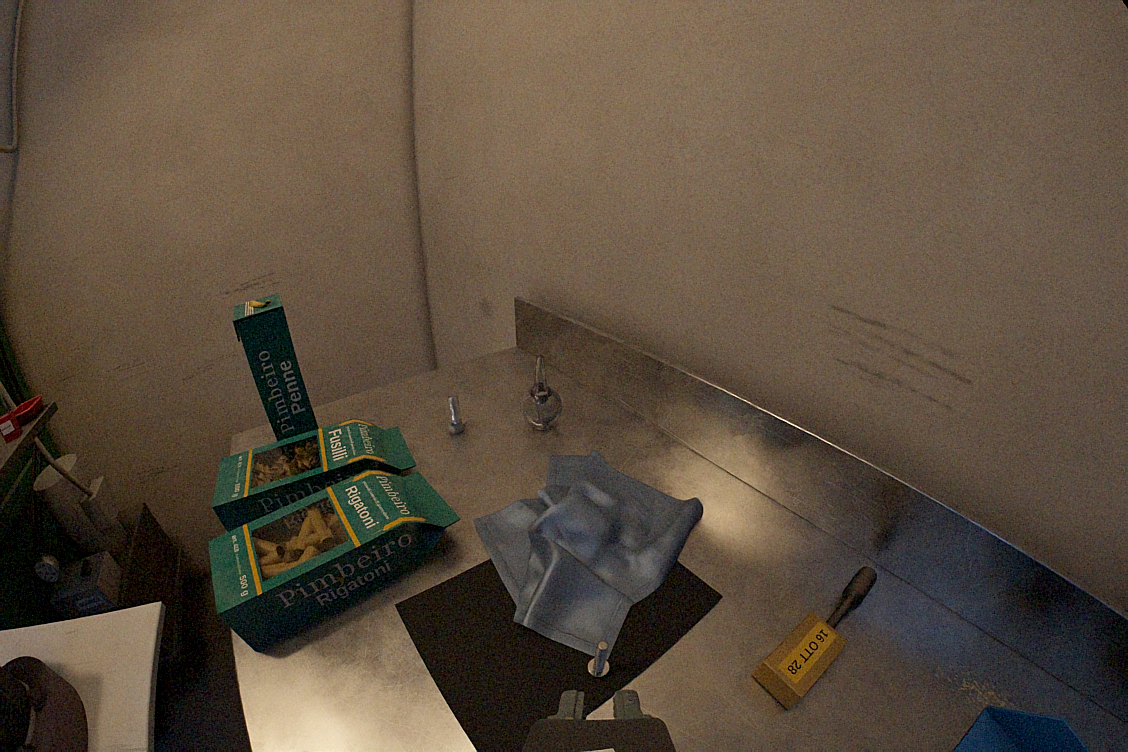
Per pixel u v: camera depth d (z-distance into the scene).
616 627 0.283
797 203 0.328
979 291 0.211
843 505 0.334
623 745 0.060
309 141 0.865
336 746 0.183
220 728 0.622
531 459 0.482
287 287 0.999
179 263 0.764
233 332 0.938
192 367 0.883
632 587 0.318
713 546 0.357
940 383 0.260
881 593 0.278
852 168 0.270
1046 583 0.154
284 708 0.198
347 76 0.837
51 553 0.469
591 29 0.432
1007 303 0.192
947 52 0.153
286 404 0.437
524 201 0.694
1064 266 0.140
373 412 0.572
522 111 0.613
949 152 0.193
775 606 0.290
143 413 0.808
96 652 0.180
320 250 1.021
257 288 0.942
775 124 0.312
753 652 0.255
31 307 0.471
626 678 0.245
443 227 1.028
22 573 0.333
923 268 0.248
